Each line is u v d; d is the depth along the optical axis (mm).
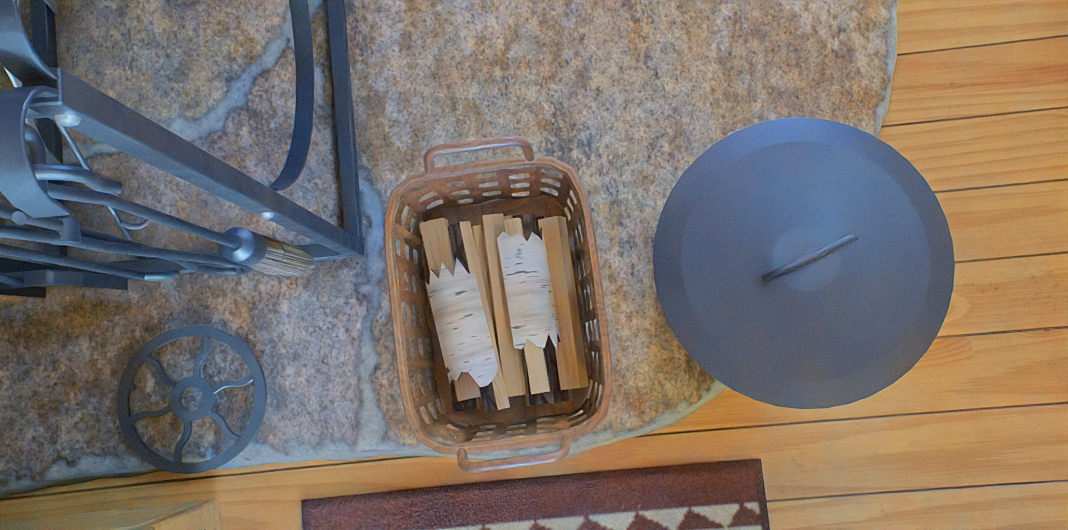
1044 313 1107
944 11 1149
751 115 1091
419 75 1109
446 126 1100
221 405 1071
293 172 841
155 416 1050
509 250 1015
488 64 1109
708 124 1094
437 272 1032
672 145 1092
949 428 1096
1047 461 1089
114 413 1074
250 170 1100
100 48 1122
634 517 1087
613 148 1093
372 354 1078
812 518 1089
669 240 827
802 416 1102
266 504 1108
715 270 815
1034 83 1137
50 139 1091
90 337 1086
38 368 1083
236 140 1106
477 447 919
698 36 1104
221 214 1096
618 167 1090
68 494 1115
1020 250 1116
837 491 1092
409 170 1096
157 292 1088
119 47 1121
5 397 1081
